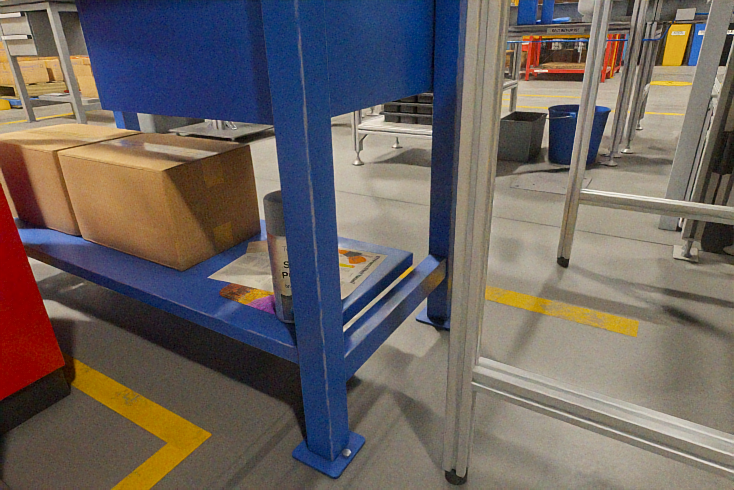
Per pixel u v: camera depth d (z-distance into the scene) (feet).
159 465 2.464
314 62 1.697
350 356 2.398
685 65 24.022
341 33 2.092
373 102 2.429
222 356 3.291
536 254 4.618
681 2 7.107
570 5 7.852
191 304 2.660
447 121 2.983
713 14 4.241
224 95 2.106
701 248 4.634
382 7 2.331
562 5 7.911
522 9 7.066
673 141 8.818
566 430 2.601
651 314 3.611
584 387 2.905
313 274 1.991
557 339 3.358
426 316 3.640
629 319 3.555
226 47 1.999
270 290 2.767
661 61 25.413
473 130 1.639
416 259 4.594
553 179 6.811
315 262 1.960
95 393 2.980
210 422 2.731
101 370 3.189
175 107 2.303
